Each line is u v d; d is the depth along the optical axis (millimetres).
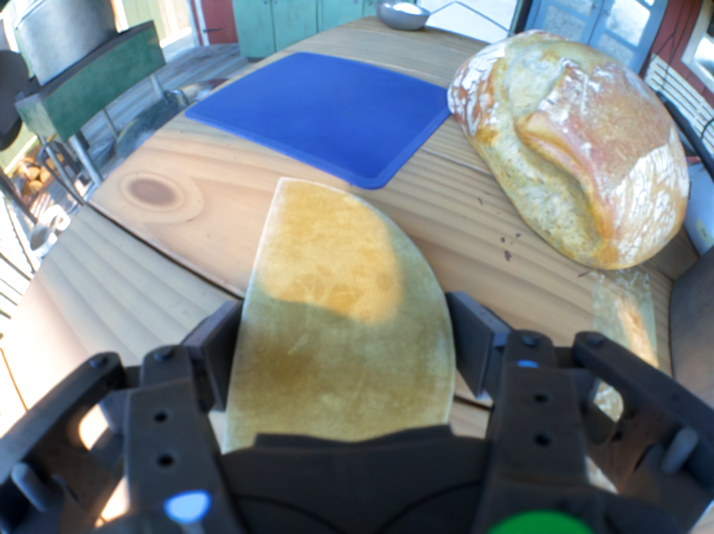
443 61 274
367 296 92
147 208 146
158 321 113
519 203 143
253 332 84
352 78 224
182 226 139
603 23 819
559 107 96
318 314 88
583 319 122
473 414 101
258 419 72
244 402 74
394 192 155
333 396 77
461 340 88
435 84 234
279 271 94
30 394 80
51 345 97
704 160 105
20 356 89
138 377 54
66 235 134
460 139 187
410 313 91
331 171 158
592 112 88
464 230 145
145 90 1865
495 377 67
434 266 133
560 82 94
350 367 81
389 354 84
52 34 238
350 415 75
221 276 126
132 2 2000
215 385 68
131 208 146
